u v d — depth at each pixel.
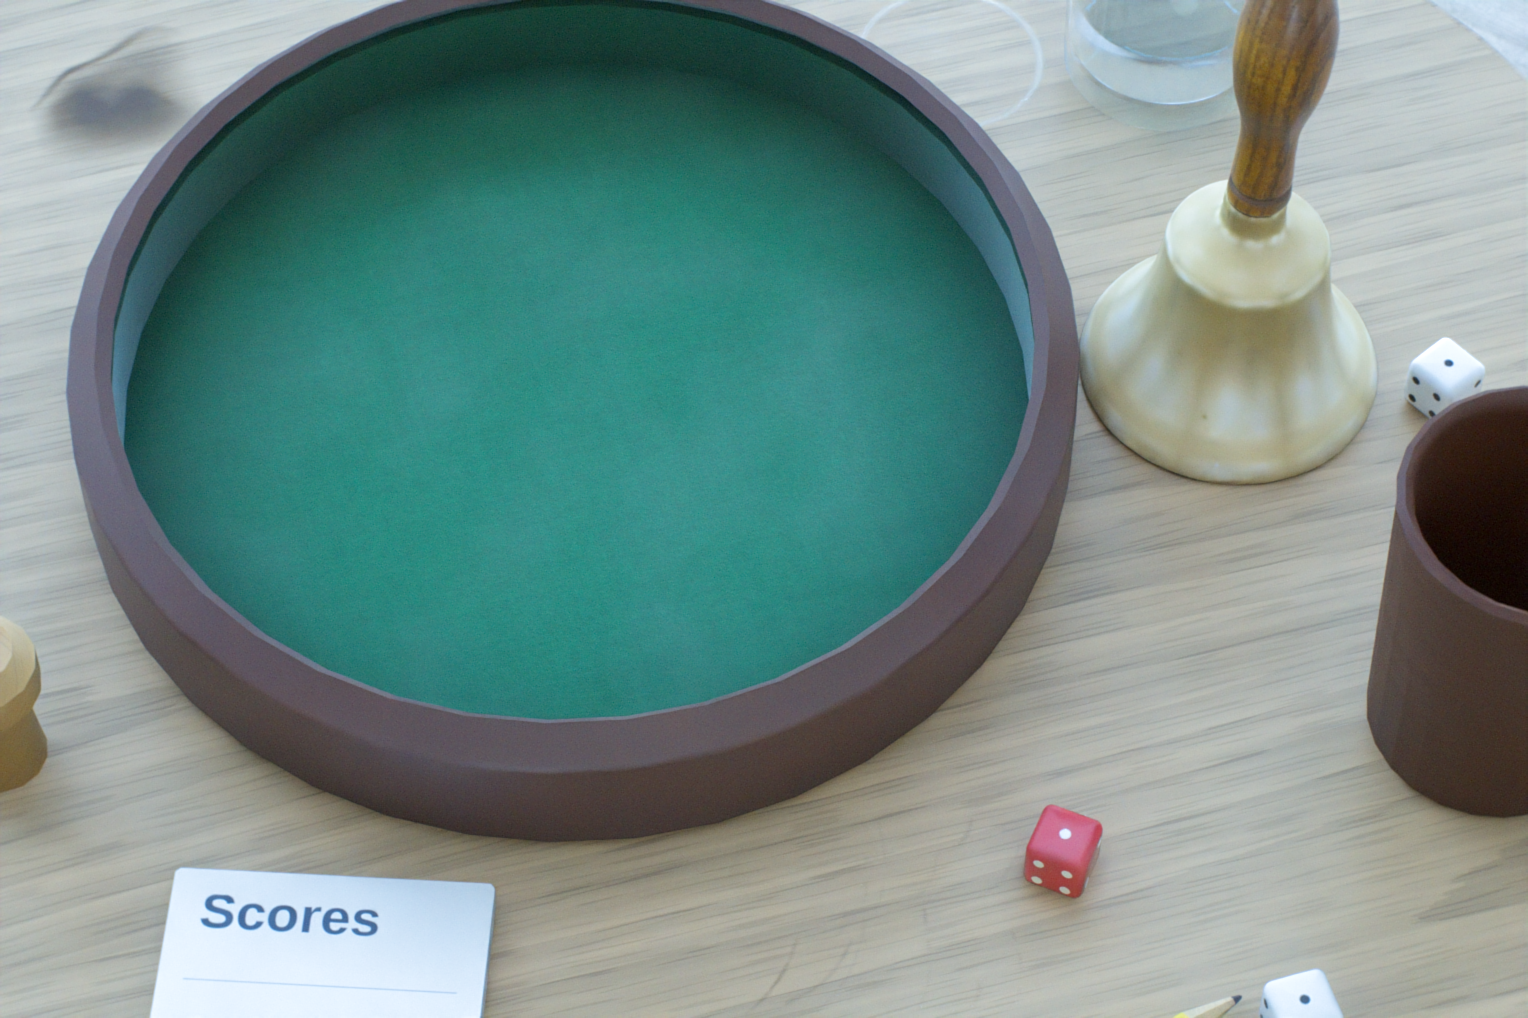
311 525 0.978
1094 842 0.917
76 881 0.926
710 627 0.960
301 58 1.036
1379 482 1.002
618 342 1.015
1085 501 0.998
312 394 1.004
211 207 1.038
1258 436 0.997
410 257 1.033
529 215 1.042
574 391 1.005
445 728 0.905
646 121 1.064
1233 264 0.972
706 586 0.967
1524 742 0.906
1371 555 0.988
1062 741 0.953
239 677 0.919
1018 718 0.957
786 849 0.933
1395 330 1.034
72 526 0.991
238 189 1.047
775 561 0.972
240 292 1.025
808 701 0.913
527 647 0.956
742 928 0.920
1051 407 0.964
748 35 1.055
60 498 0.997
